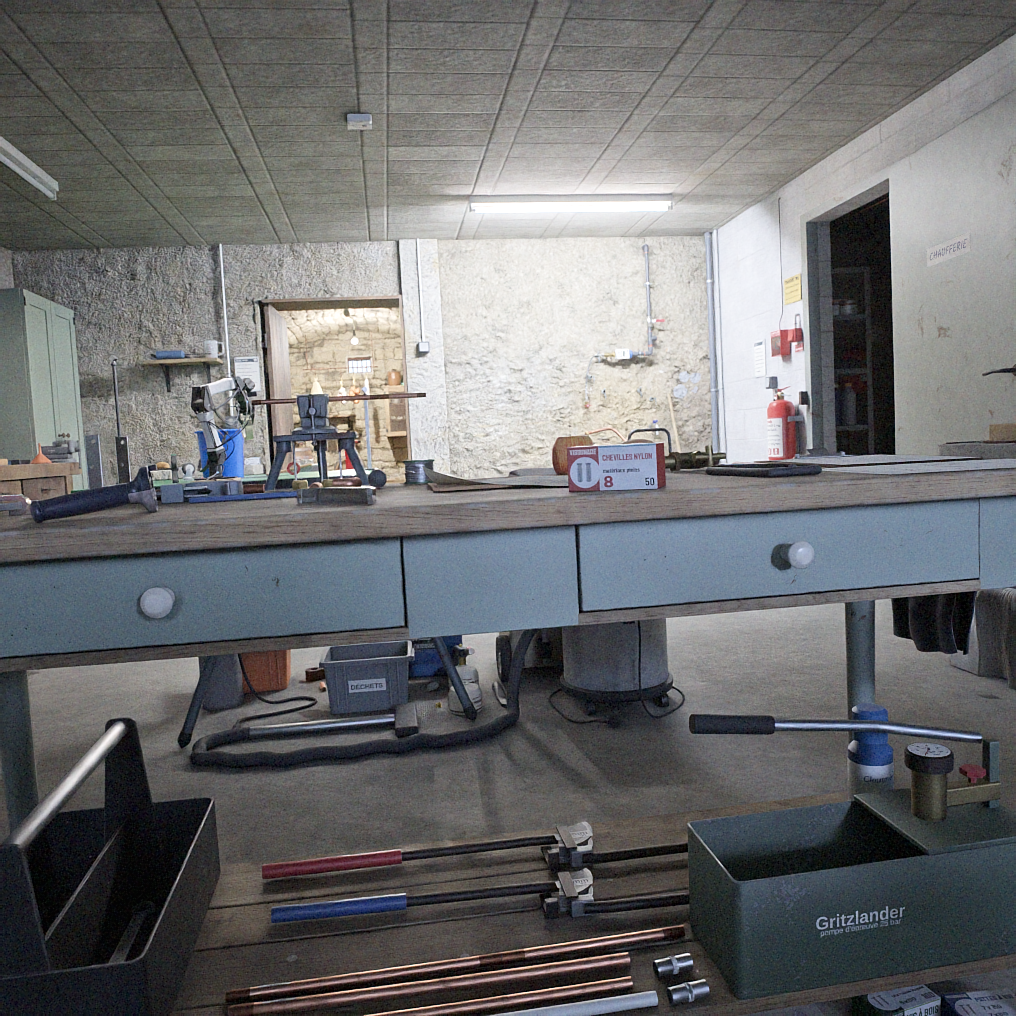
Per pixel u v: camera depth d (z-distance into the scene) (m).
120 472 1.304
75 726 2.754
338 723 2.581
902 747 2.214
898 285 3.764
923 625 1.379
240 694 2.915
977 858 1.024
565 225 5.646
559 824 1.881
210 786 2.197
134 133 3.636
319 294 5.783
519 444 6.058
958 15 2.929
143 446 5.675
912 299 3.658
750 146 4.237
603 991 1.016
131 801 1.333
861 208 5.552
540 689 2.921
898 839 1.192
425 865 1.364
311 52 2.993
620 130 3.932
